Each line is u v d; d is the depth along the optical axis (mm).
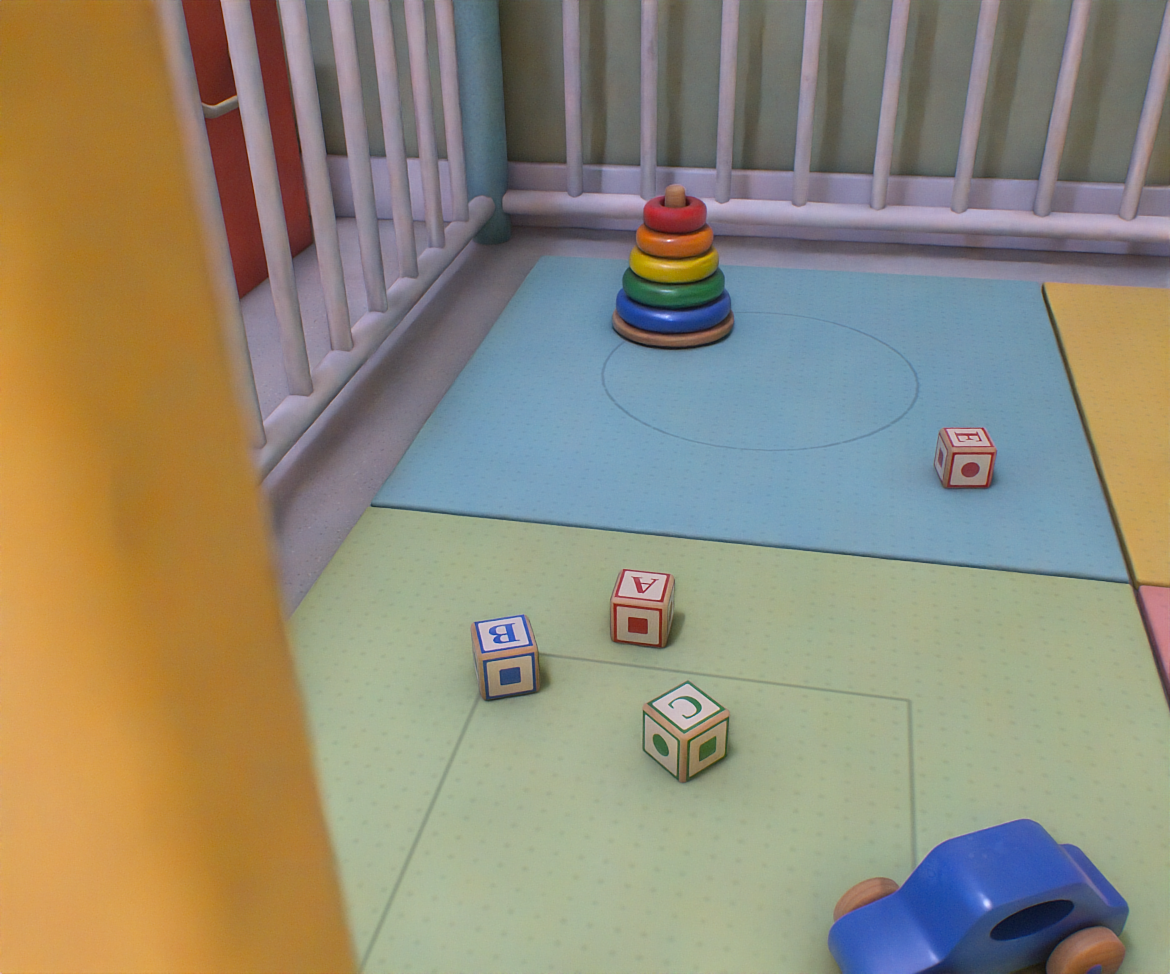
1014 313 1099
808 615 716
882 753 614
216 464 68
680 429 923
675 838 569
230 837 74
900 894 492
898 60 1146
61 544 57
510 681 652
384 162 1381
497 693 654
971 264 1237
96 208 55
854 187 1273
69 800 65
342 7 891
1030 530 788
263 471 816
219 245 742
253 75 763
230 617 71
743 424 927
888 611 717
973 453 818
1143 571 744
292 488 882
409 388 1022
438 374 1045
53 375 54
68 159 52
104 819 66
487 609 730
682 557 772
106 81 55
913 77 1214
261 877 79
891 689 656
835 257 1266
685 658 684
